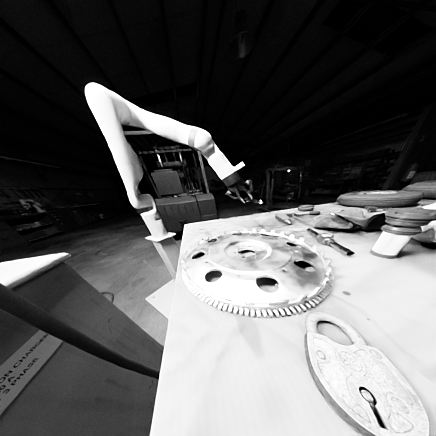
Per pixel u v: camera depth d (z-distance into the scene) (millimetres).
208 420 86
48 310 223
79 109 4799
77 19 2696
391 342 115
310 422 82
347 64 4209
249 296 158
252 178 9538
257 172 8660
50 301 229
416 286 167
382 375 89
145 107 5760
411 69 4264
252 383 100
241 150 12890
